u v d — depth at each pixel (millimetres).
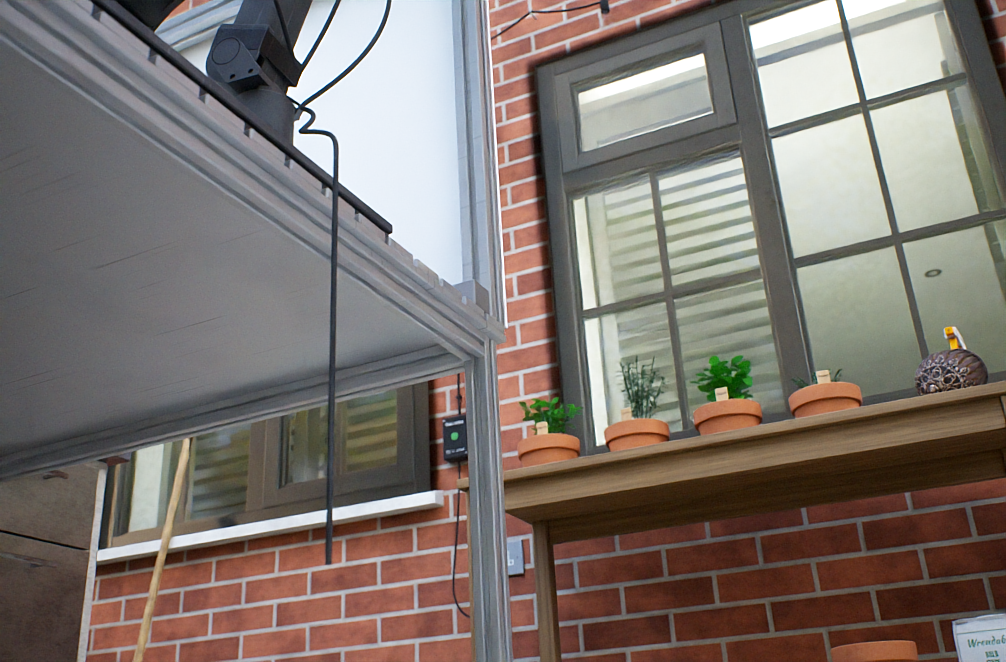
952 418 1785
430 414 2812
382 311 1179
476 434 1208
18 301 1110
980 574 2089
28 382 1323
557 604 2378
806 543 2259
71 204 936
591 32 3051
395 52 1562
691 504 2301
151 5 1130
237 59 983
